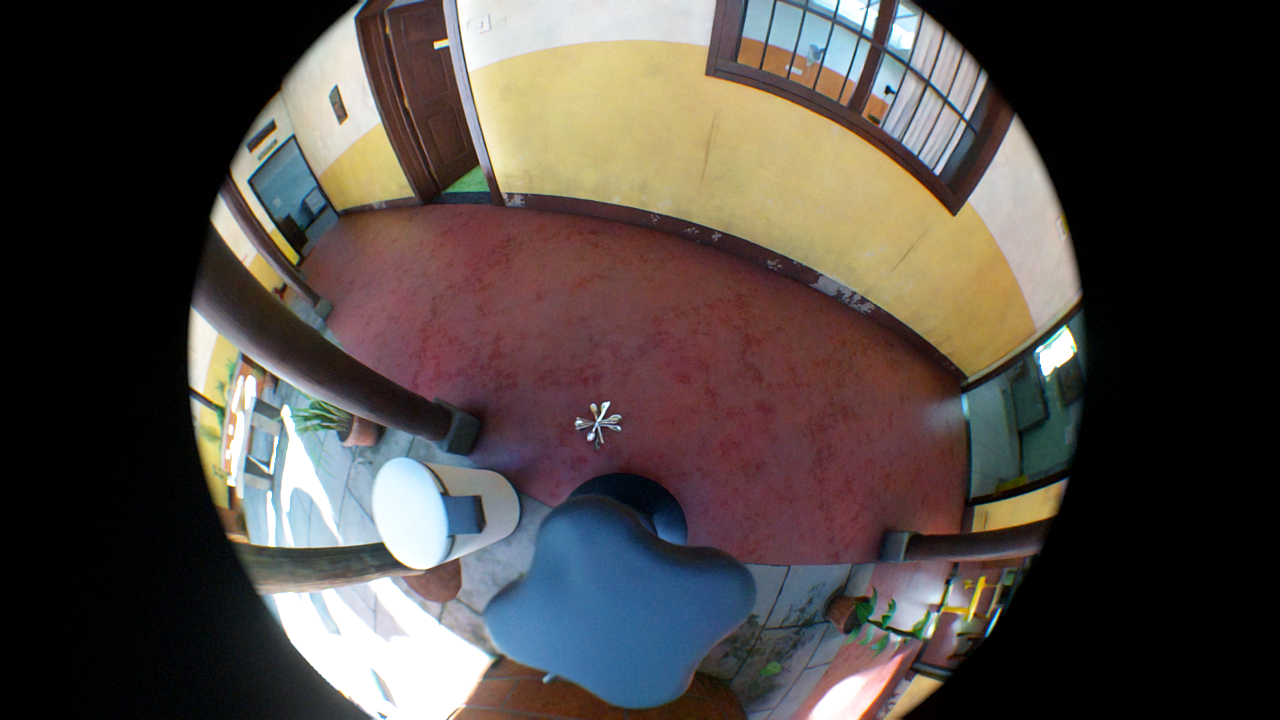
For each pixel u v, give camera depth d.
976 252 0.390
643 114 0.758
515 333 1.004
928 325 0.916
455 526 0.342
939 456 0.760
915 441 0.822
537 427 0.845
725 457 0.827
